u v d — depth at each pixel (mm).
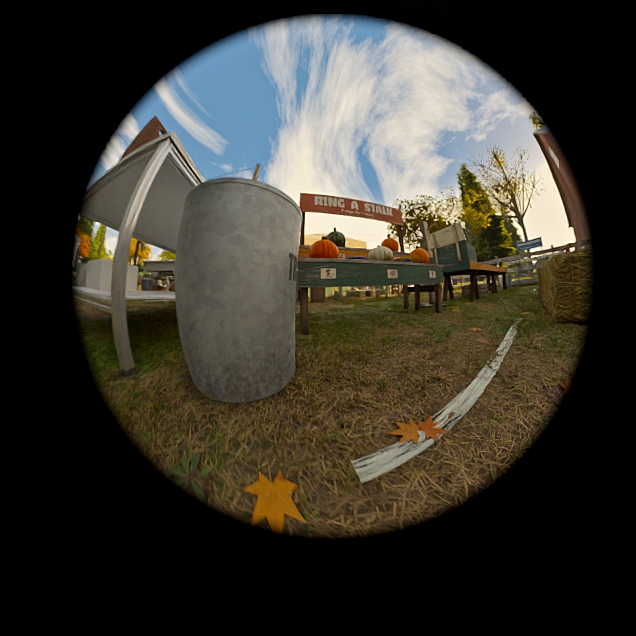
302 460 102
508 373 150
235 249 233
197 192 204
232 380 207
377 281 916
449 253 1627
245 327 238
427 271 1051
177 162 253
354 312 1578
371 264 918
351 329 857
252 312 251
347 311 1695
